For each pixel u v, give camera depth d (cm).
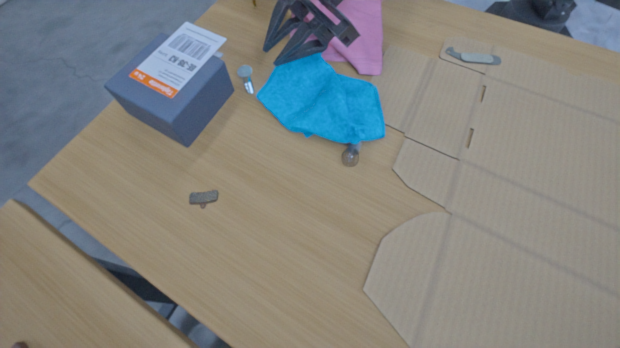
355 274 36.1
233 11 62.3
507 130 45.3
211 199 41.1
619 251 36.2
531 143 44.0
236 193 41.8
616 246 36.5
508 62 52.2
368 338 32.8
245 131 47.0
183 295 35.5
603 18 84.6
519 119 46.2
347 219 39.5
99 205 41.6
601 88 48.7
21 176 128.3
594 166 41.8
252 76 52.9
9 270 37.6
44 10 187.0
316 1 57.4
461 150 43.8
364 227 38.9
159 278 36.6
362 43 54.5
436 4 61.3
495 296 34.2
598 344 31.6
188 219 40.2
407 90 49.8
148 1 188.2
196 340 96.2
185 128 43.1
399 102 48.6
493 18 58.6
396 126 46.3
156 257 37.8
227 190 42.1
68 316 34.8
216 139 46.5
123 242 38.9
